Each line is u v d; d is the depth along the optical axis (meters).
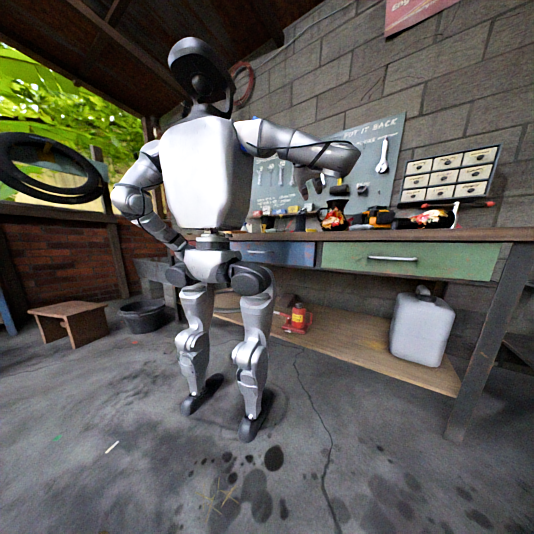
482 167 0.697
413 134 0.890
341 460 0.498
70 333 0.965
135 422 0.595
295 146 0.350
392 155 0.935
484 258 0.425
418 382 0.572
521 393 0.737
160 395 0.701
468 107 0.780
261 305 0.488
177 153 0.383
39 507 0.402
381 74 0.909
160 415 0.620
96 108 3.029
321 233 0.605
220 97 0.427
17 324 1.273
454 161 0.734
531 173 0.727
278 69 1.170
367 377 0.813
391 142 0.927
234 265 0.456
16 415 0.613
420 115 0.865
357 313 1.139
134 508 0.403
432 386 0.555
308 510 0.404
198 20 1.099
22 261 1.337
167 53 1.295
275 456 0.504
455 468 0.484
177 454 0.507
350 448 0.528
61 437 0.546
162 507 0.405
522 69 0.691
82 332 1.013
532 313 0.800
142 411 0.634
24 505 0.405
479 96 0.758
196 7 1.033
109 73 1.462
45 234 1.408
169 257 1.224
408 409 0.657
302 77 1.104
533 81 0.683
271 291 0.508
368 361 0.670
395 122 0.903
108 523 0.381
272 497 0.424
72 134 2.732
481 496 0.431
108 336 1.131
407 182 0.826
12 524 0.378
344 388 0.749
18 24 1.154
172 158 0.391
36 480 0.447
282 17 1.058
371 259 0.554
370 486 0.446
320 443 0.540
